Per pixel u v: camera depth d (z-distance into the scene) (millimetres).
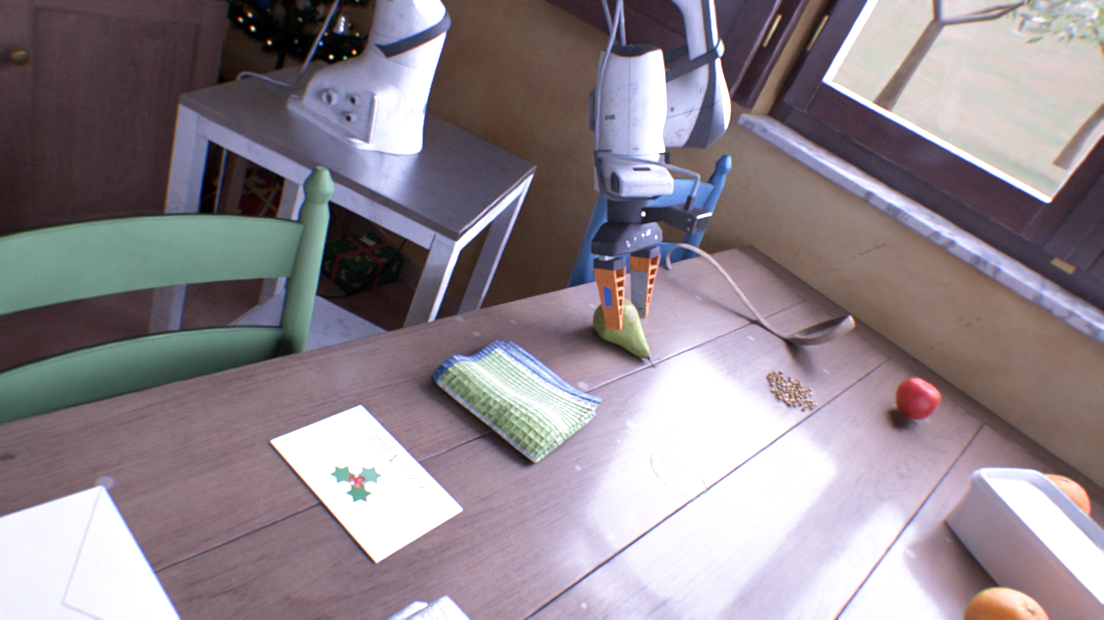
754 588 733
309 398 720
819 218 1493
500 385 814
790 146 1462
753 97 1517
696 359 1062
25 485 544
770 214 1558
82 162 1694
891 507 939
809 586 765
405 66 1147
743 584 732
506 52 1951
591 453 809
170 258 686
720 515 804
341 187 1097
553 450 790
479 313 952
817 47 1473
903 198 1425
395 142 1204
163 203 1901
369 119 1174
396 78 1154
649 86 892
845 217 1460
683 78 977
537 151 1937
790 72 1559
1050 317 1267
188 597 521
